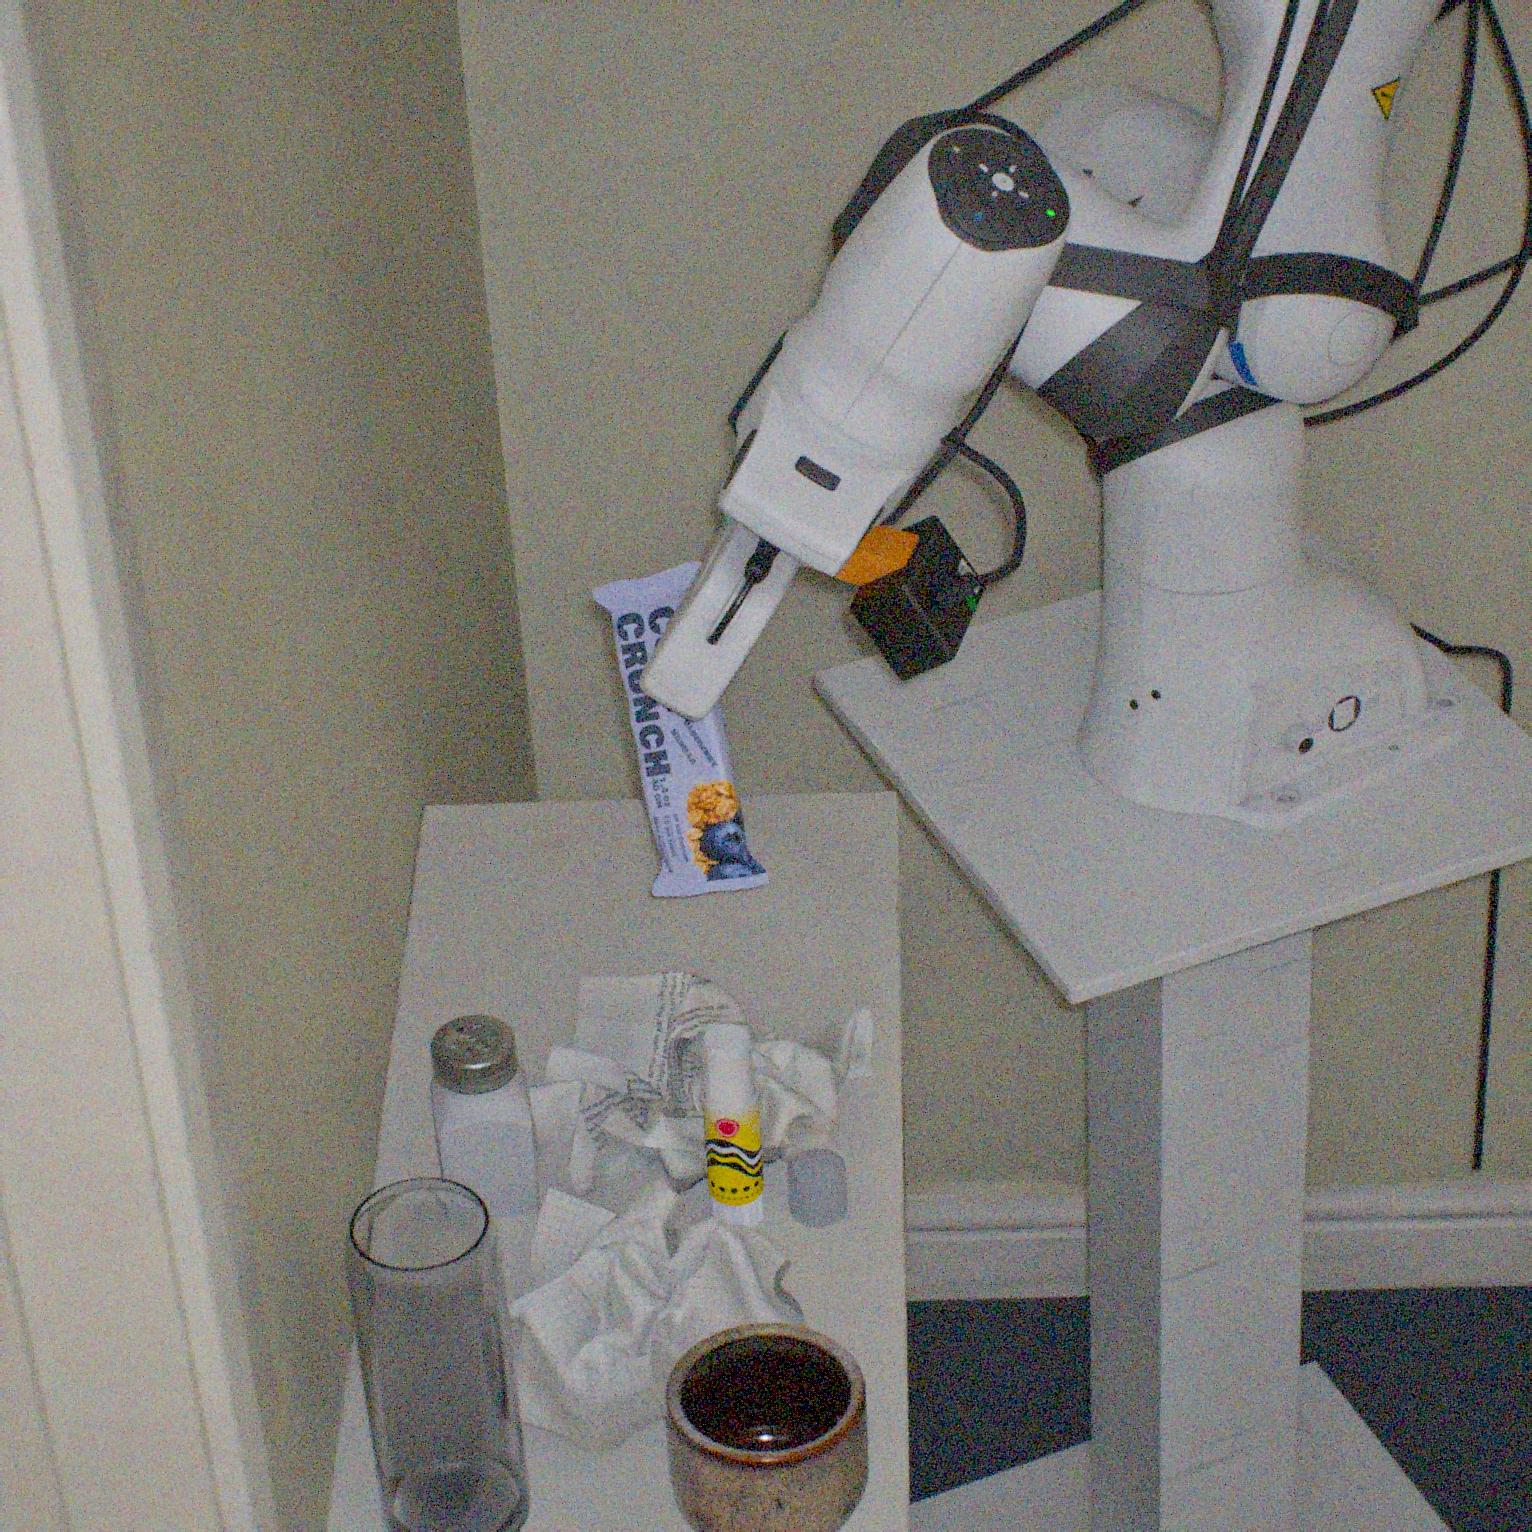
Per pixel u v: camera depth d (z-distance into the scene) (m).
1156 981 2.520
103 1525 1.649
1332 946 3.086
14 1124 1.528
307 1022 1.915
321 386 2.021
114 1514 1.646
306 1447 1.873
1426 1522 3.050
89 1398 1.609
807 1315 2.007
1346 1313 3.244
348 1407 1.975
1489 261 2.749
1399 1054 3.145
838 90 2.687
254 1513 1.661
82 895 1.466
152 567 1.574
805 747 2.991
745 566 1.937
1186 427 2.317
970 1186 3.231
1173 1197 2.614
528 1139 2.046
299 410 1.949
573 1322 1.981
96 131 1.495
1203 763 2.414
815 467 1.930
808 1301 2.015
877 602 1.992
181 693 1.626
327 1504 1.928
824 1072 2.079
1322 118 2.204
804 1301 2.015
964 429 1.958
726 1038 2.002
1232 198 1.926
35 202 1.326
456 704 2.535
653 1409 1.936
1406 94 2.680
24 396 1.359
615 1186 2.088
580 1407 1.956
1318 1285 3.263
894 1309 2.007
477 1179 2.056
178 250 1.650
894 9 2.653
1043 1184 3.228
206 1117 1.562
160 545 1.592
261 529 1.829
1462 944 3.082
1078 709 2.520
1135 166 2.267
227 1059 1.702
